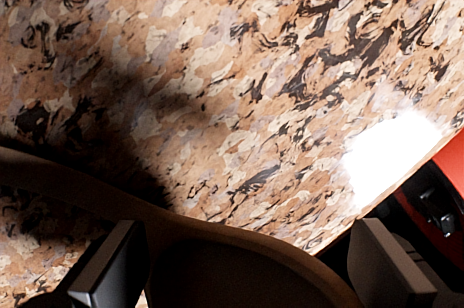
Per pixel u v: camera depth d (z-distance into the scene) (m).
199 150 0.105
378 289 0.072
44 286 0.124
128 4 0.078
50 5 0.074
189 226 0.096
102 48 0.082
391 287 0.065
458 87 0.113
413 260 0.073
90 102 0.089
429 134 0.122
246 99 0.099
